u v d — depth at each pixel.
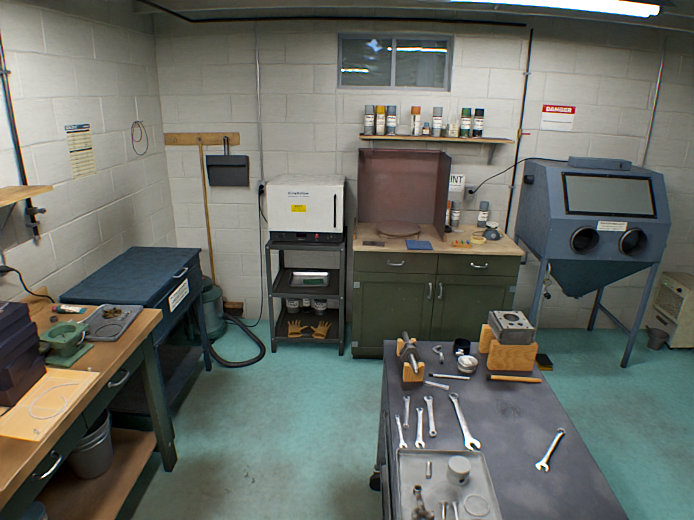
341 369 2.943
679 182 2.970
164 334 2.129
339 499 1.954
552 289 3.353
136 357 1.730
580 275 2.770
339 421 2.459
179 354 2.747
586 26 2.625
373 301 2.817
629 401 2.579
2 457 1.029
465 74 2.793
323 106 2.921
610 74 2.727
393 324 2.875
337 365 2.987
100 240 2.317
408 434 1.246
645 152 2.885
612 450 2.197
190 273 2.468
